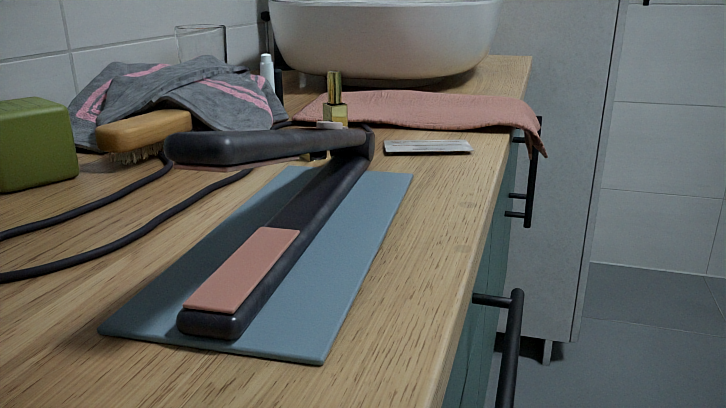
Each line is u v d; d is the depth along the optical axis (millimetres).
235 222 386
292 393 232
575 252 1407
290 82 935
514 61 1161
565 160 1339
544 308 1482
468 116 640
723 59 1764
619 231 2035
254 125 579
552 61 1274
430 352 258
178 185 468
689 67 1798
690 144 1872
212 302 261
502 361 428
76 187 465
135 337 266
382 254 350
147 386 237
